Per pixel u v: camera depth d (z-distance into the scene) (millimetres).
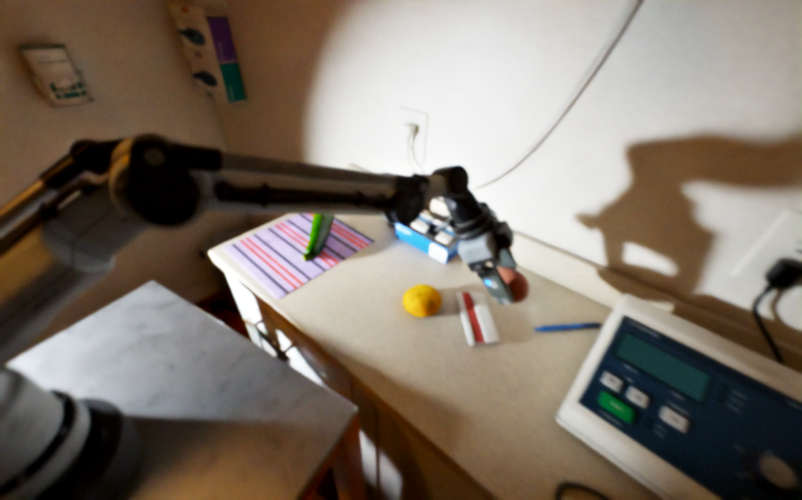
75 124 1128
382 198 394
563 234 691
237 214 1742
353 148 987
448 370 547
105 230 284
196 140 1442
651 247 596
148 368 498
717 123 470
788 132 431
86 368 494
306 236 827
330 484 1137
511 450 454
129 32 1138
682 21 446
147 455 406
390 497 818
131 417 441
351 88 883
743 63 429
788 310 514
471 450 452
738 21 416
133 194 238
